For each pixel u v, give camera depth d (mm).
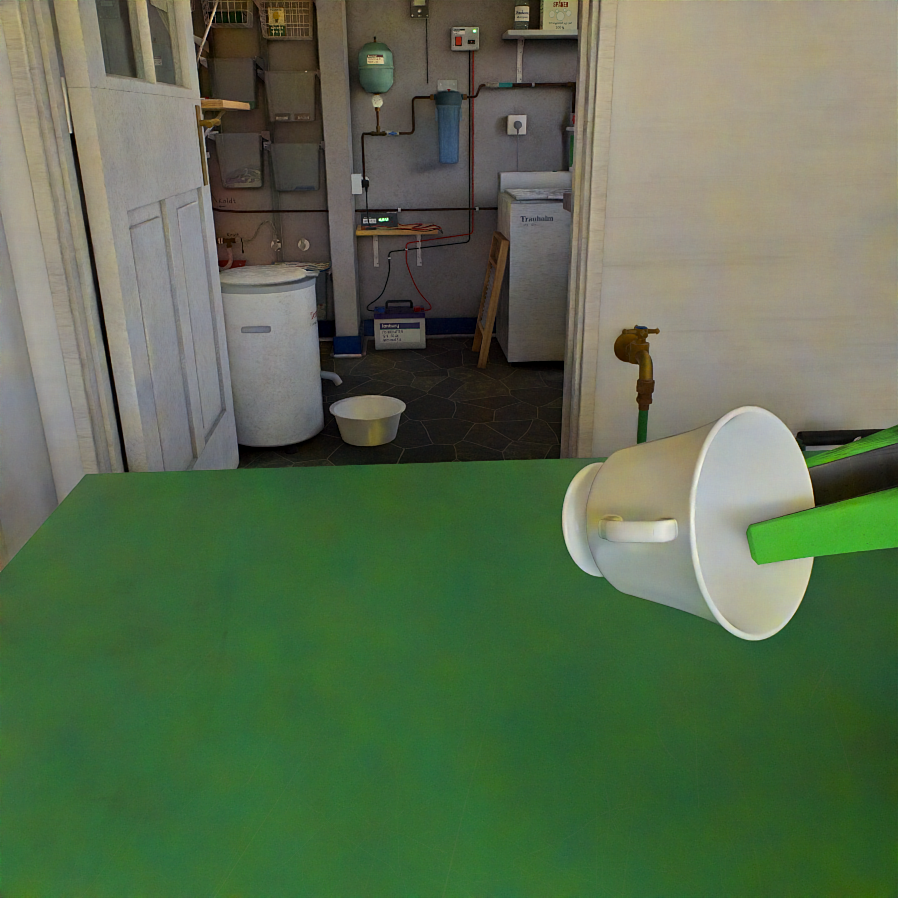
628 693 451
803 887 336
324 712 439
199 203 2287
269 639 502
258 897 335
